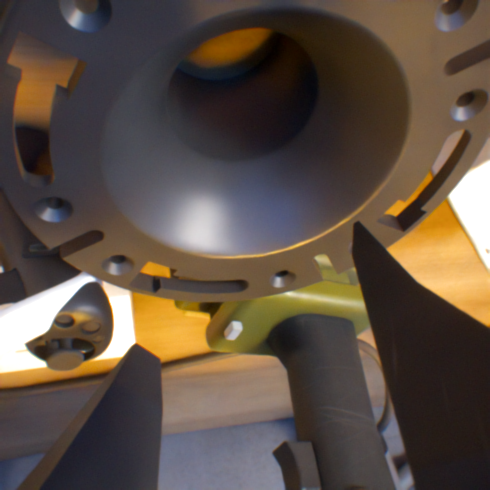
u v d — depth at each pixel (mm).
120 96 176
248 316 327
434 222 412
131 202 214
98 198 205
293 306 327
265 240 247
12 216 255
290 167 246
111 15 156
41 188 197
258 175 248
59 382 476
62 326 233
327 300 333
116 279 241
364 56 190
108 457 138
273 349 347
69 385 475
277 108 261
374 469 287
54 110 175
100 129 183
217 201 242
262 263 252
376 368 578
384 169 224
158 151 221
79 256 226
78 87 170
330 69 212
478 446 62
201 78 286
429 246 434
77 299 231
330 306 336
